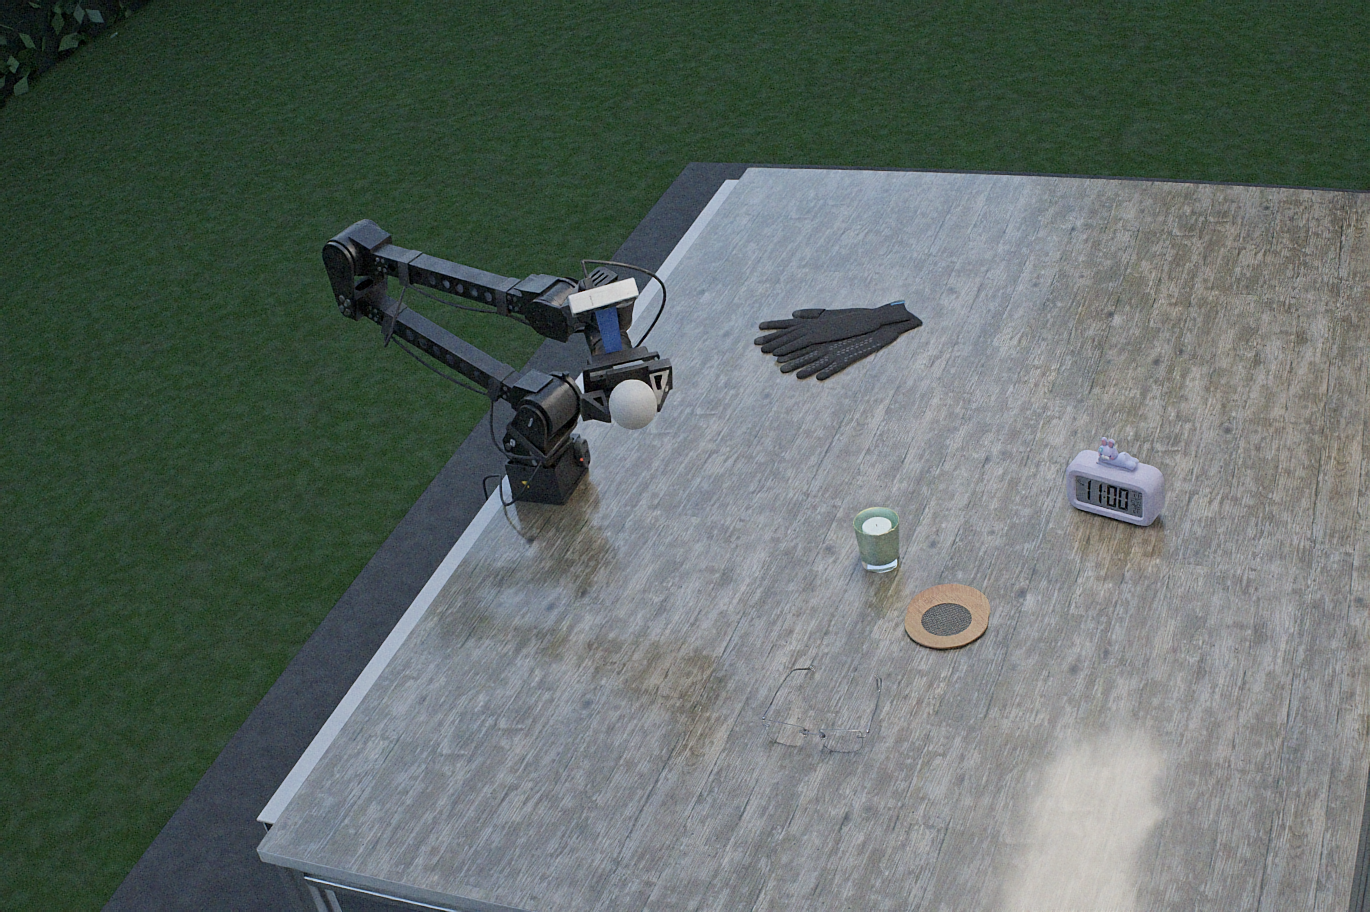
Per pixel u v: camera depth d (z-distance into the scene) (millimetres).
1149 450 2489
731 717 2166
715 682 2225
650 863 1982
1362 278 2793
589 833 2036
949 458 2551
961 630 2225
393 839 2075
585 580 2445
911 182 3325
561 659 2310
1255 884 1804
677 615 2349
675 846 1998
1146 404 2586
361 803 2136
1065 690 2108
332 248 2570
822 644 2254
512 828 2062
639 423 2269
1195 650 2126
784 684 2201
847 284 3029
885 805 2000
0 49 7280
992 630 2222
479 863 2021
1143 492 2304
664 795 2070
